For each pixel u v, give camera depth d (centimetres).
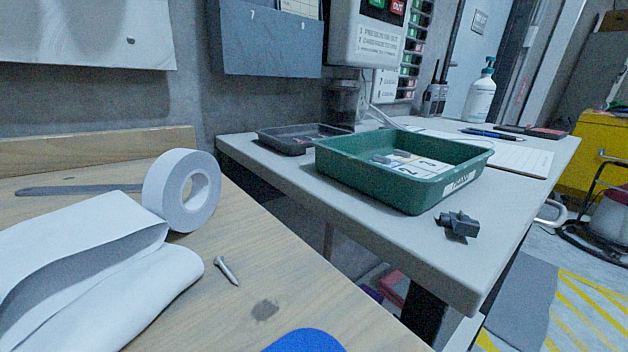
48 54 27.2
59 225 15.1
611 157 189.5
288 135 46.7
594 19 320.6
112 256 16.5
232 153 40.6
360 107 64.3
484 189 29.2
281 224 23.4
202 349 12.6
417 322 19.3
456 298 15.9
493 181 31.9
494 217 23.1
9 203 24.1
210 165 22.4
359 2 43.1
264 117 51.4
